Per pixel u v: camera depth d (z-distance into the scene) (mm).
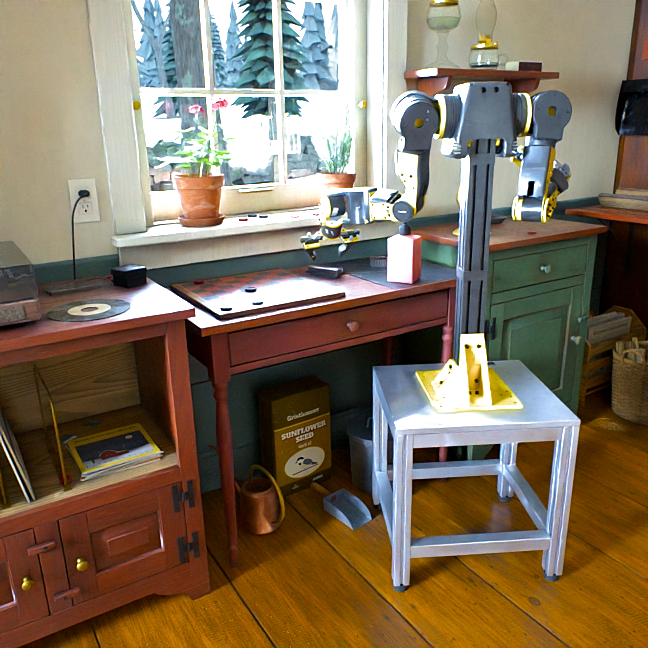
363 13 2045
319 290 1676
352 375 2295
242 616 1547
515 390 1663
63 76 1551
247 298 1613
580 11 2449
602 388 2702
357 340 1735
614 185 2850
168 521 1502
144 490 1447
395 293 1715
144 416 1752
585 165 2699
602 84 2627
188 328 1659
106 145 1626
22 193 1568
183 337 1402
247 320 1489
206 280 1810
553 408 1555
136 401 1825
